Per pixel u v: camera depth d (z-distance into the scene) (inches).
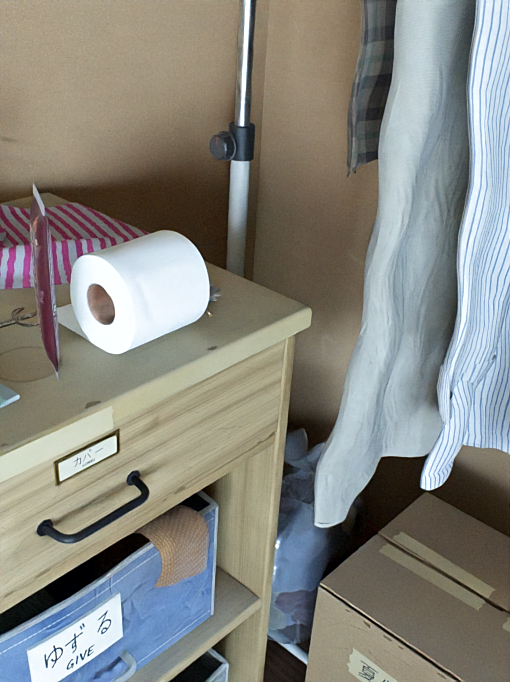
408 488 59.64
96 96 45.84
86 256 27.60
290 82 54.57
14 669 30.14
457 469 55.74
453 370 28.16
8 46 40.52
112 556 36.22
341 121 52.71
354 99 30.44
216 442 32.36
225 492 40.50
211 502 36.38
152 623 36.12
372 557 45.35
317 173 55.62
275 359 33.35
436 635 40.54
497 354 32.45
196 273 28.69
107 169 48.50
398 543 46.49
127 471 28.73
